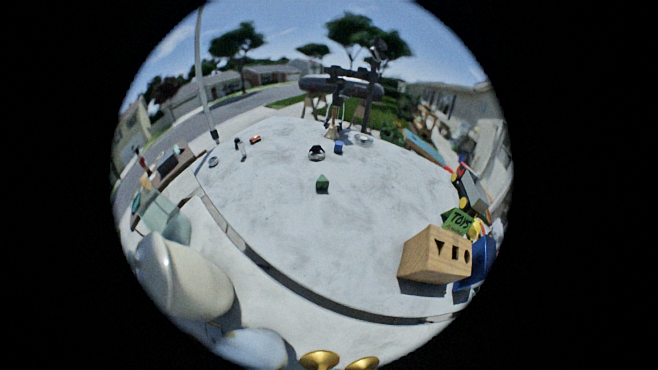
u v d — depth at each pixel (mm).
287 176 424
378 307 139
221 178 415
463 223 183
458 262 84
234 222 293
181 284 55
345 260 234
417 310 95
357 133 679
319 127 722
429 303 92
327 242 268
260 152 533
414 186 385
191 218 278
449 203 307
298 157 501
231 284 169
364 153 530
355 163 477
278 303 161
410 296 135
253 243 258
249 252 838
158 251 52
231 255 227
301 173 435
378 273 201
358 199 355
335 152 529
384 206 333
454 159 1993
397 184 395
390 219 300
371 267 215
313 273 215
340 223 303
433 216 283
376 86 1468
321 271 219
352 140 613
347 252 248
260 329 90
